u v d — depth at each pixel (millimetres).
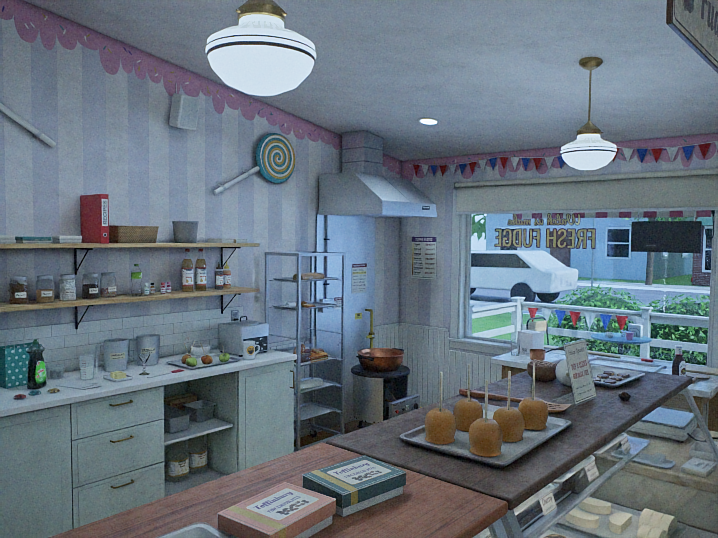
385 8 3141
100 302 3667
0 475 2984
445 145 5511
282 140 4947
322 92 4496
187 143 4376
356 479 1125
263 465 1303
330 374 5581
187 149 4378
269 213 4978
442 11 3105
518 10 3009
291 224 5164
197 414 4106
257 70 1596
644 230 4775
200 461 4204
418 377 6206
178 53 4058
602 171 4934
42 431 3125
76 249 3799
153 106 4164
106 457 3391
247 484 1203
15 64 3503
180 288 4386
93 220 3703
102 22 3701
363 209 5025
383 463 1206
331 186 5263
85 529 1011
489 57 3581
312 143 5305
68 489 3241
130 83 4032
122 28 3756
